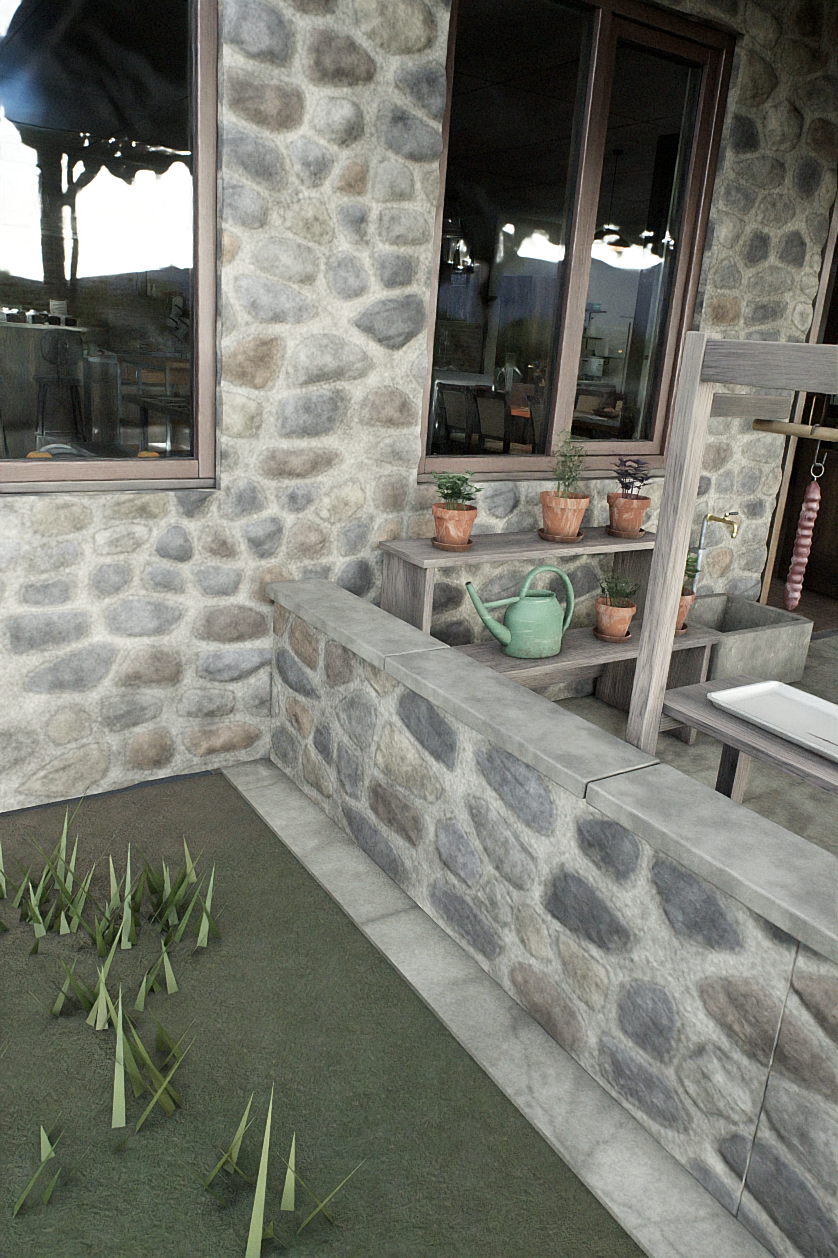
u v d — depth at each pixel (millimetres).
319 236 2487
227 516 2583
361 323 2627
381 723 2247
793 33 3206
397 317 2675
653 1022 1559
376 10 2387
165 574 2523
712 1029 1449
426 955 2017
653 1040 1563
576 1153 1549
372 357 2688
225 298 2401
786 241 3476
